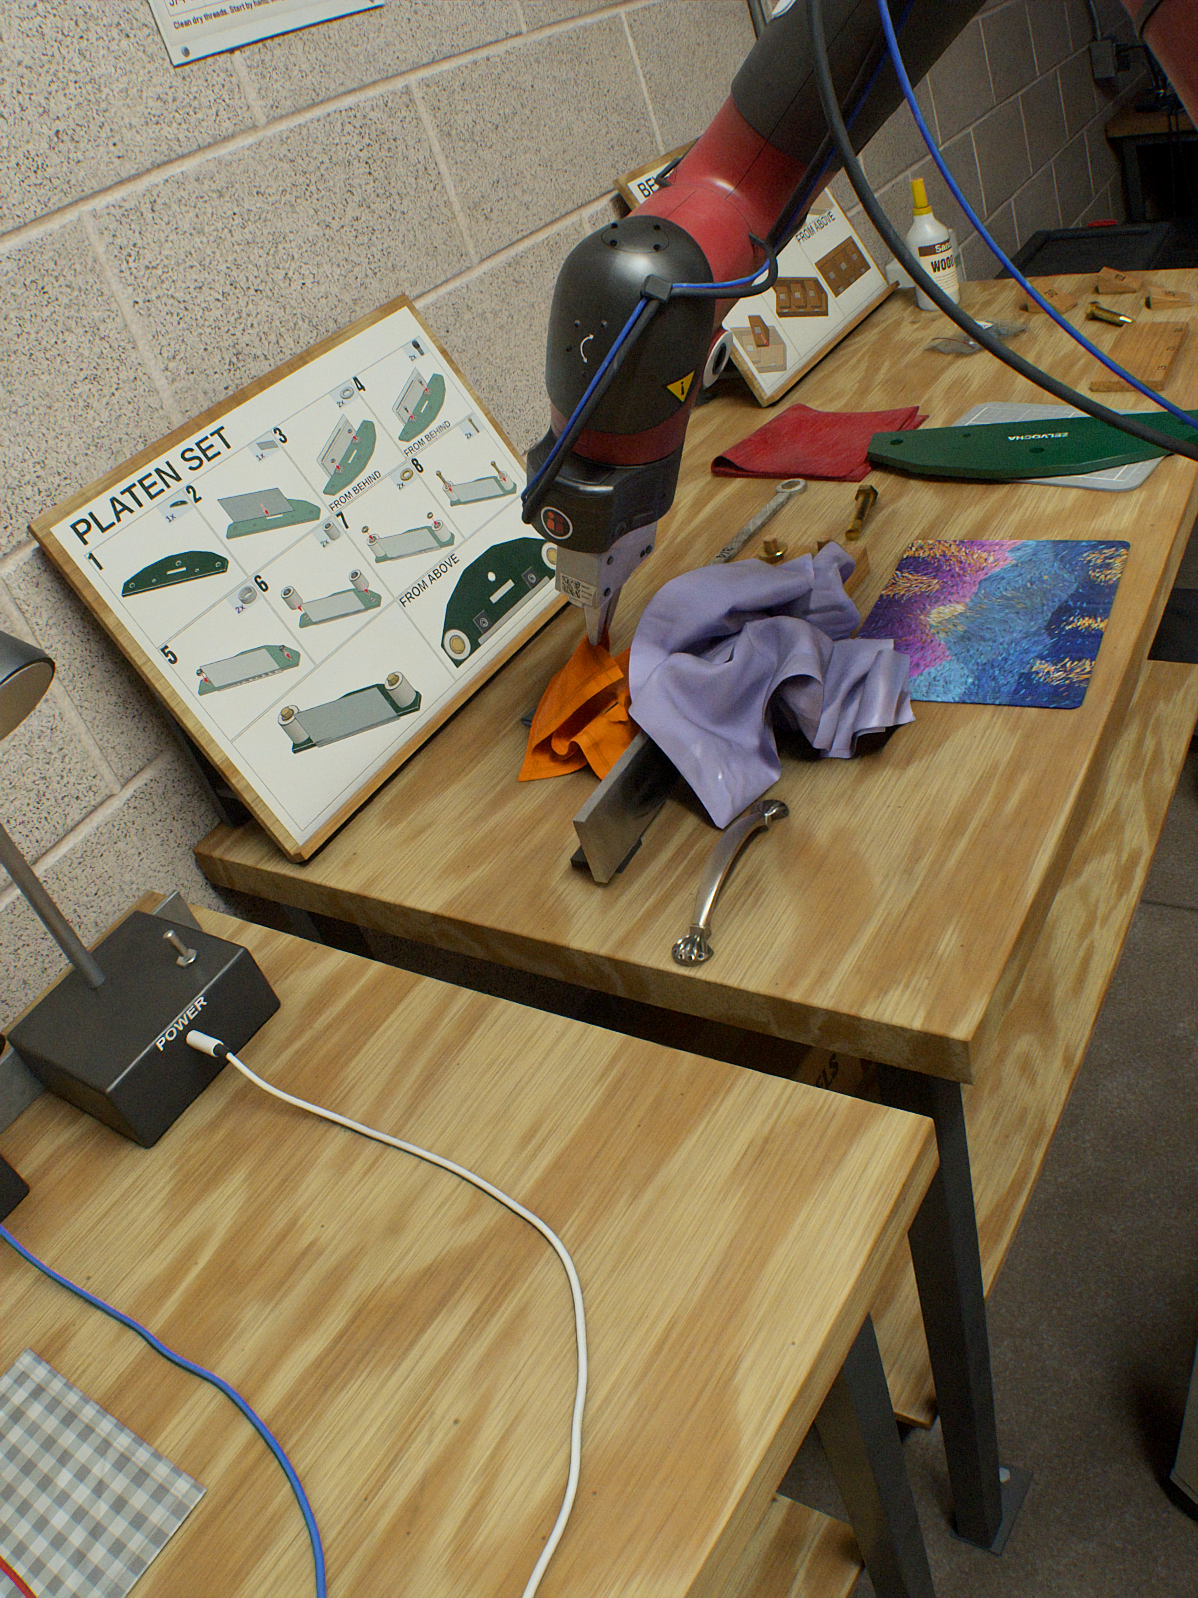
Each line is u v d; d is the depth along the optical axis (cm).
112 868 93.0
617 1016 154.4
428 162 109.4
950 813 72.4
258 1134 68.6
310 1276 59.1
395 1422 50.9
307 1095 70.0
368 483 100.0
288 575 93.6
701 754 77.5
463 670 102.8
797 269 148.2
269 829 89.0
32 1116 75.9
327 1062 71.8
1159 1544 106.5
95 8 79.6
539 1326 53.0
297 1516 48.2
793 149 64.0
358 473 99.5
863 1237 51.6
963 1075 60.4
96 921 92.3
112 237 84.7
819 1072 122.7
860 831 73.7
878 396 131.5
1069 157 281.9
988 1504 105.2
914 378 133.0
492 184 116.8
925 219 145.4
